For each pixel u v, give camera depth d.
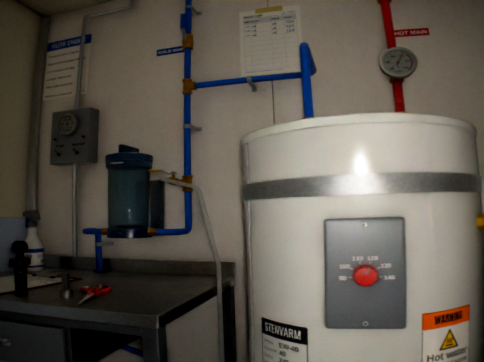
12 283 0.993
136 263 1.275
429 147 0.631
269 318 0.707
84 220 1.372
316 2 1.232
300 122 0.677
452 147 0.649
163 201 1.292
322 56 1.211
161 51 1.356
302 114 1.211
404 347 0.591
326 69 1.204
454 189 0.635
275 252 0.703
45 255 1.373
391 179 0.617
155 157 1.322
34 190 1.425
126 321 0.730
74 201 1.360
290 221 0.681
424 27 1.137
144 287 1.007
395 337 0.593
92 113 1.356
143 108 1.352
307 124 0.669
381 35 1.169
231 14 1.304
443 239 0.620
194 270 1.222
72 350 0.772
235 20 1.298
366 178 0.623
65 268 1.345
